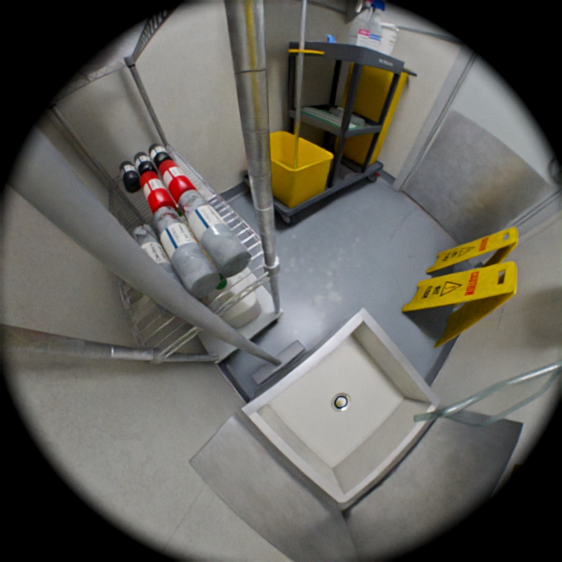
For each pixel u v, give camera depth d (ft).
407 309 2.952
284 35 1.416
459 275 2.258
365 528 0.814
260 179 0.553
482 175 2.278
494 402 1.016
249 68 0.226
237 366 2.743
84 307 0.720
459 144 2.305
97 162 1.374
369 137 3.113
